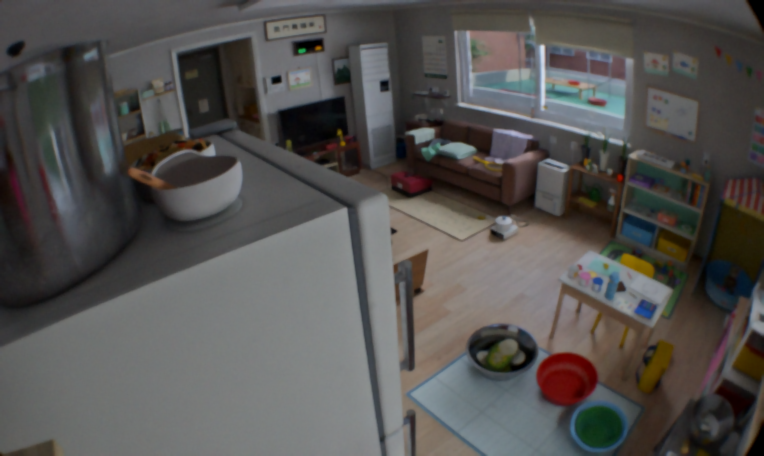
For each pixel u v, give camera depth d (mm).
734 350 1169
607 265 2232
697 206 2585
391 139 5669
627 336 2312
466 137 4792
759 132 1916
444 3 4481
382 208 506
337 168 5273
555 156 4098
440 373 2332
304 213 464
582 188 3930
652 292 1953
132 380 368
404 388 2258
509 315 2732
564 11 3246
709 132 2423
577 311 2646
